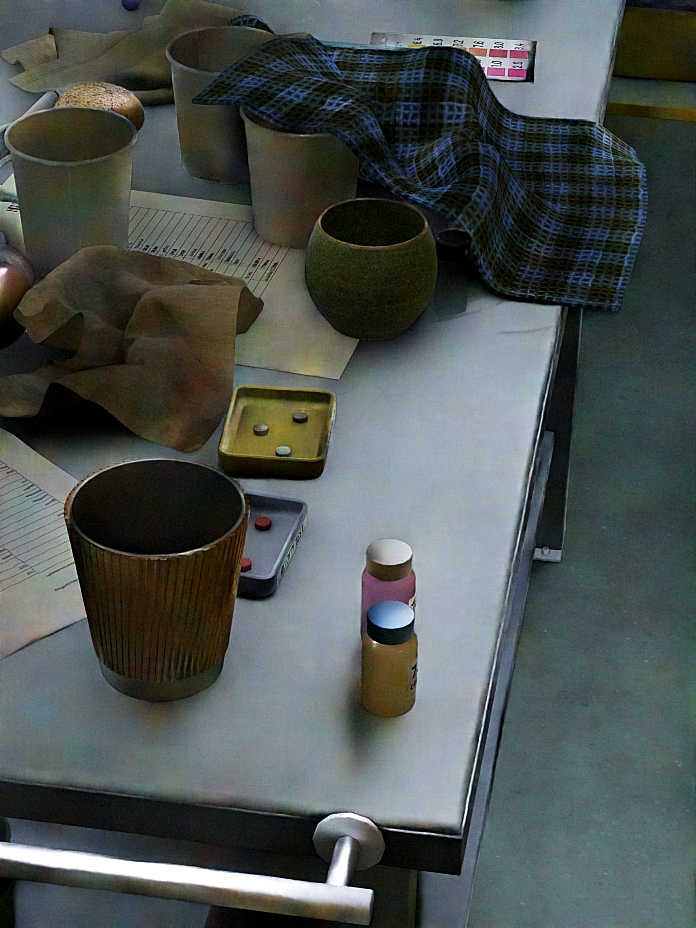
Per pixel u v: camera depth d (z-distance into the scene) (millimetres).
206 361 1616
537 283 1784
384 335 1710
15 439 1586
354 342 1712
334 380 1669
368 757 1328
